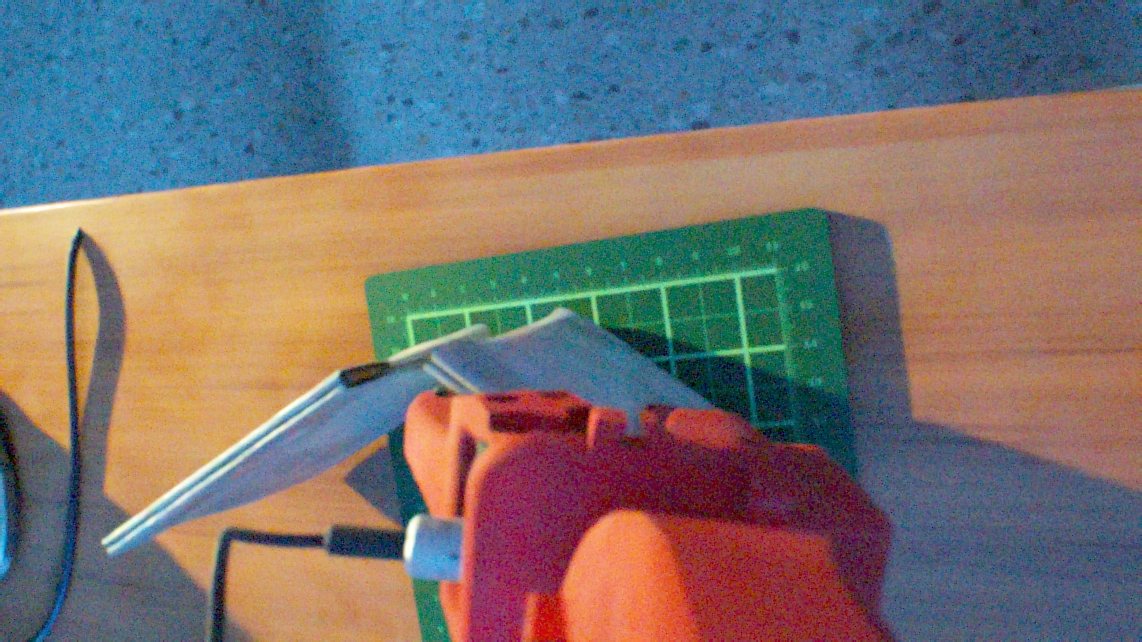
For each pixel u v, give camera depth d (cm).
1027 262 22.9
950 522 24.5
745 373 25.8
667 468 11.2
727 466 11.2
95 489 37.6
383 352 30.5
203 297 33.8
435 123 112.2
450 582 14.5
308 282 31.8
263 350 33.0
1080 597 23.4
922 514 24.7
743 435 12.3
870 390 24.9
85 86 134.7
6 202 144.9
